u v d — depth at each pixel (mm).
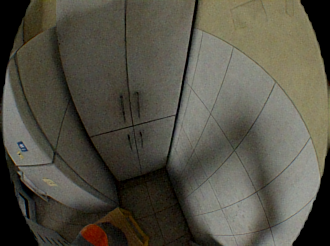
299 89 98
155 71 559
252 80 271
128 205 1119
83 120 524
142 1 318
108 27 329
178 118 889
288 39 92
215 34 376
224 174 459
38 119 169
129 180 1337
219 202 496
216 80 441
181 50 538
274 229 109
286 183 133
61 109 358
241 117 344
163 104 729
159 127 860
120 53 425
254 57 240
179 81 665
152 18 383
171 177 1354
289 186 116
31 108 127
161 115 786
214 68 437
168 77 616
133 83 548
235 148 386
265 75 217
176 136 986
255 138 287
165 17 399
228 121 413
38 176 195
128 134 763
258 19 171
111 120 625
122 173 1101
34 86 138
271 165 213
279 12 80
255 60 240
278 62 157
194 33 502
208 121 544
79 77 384
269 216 167
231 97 378
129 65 480
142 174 1316
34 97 143
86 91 443
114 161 899
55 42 243
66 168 319
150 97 651
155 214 1101
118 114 623
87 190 467
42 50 153
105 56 399
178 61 575
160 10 370
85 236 190
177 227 1011
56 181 285
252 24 202
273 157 208
